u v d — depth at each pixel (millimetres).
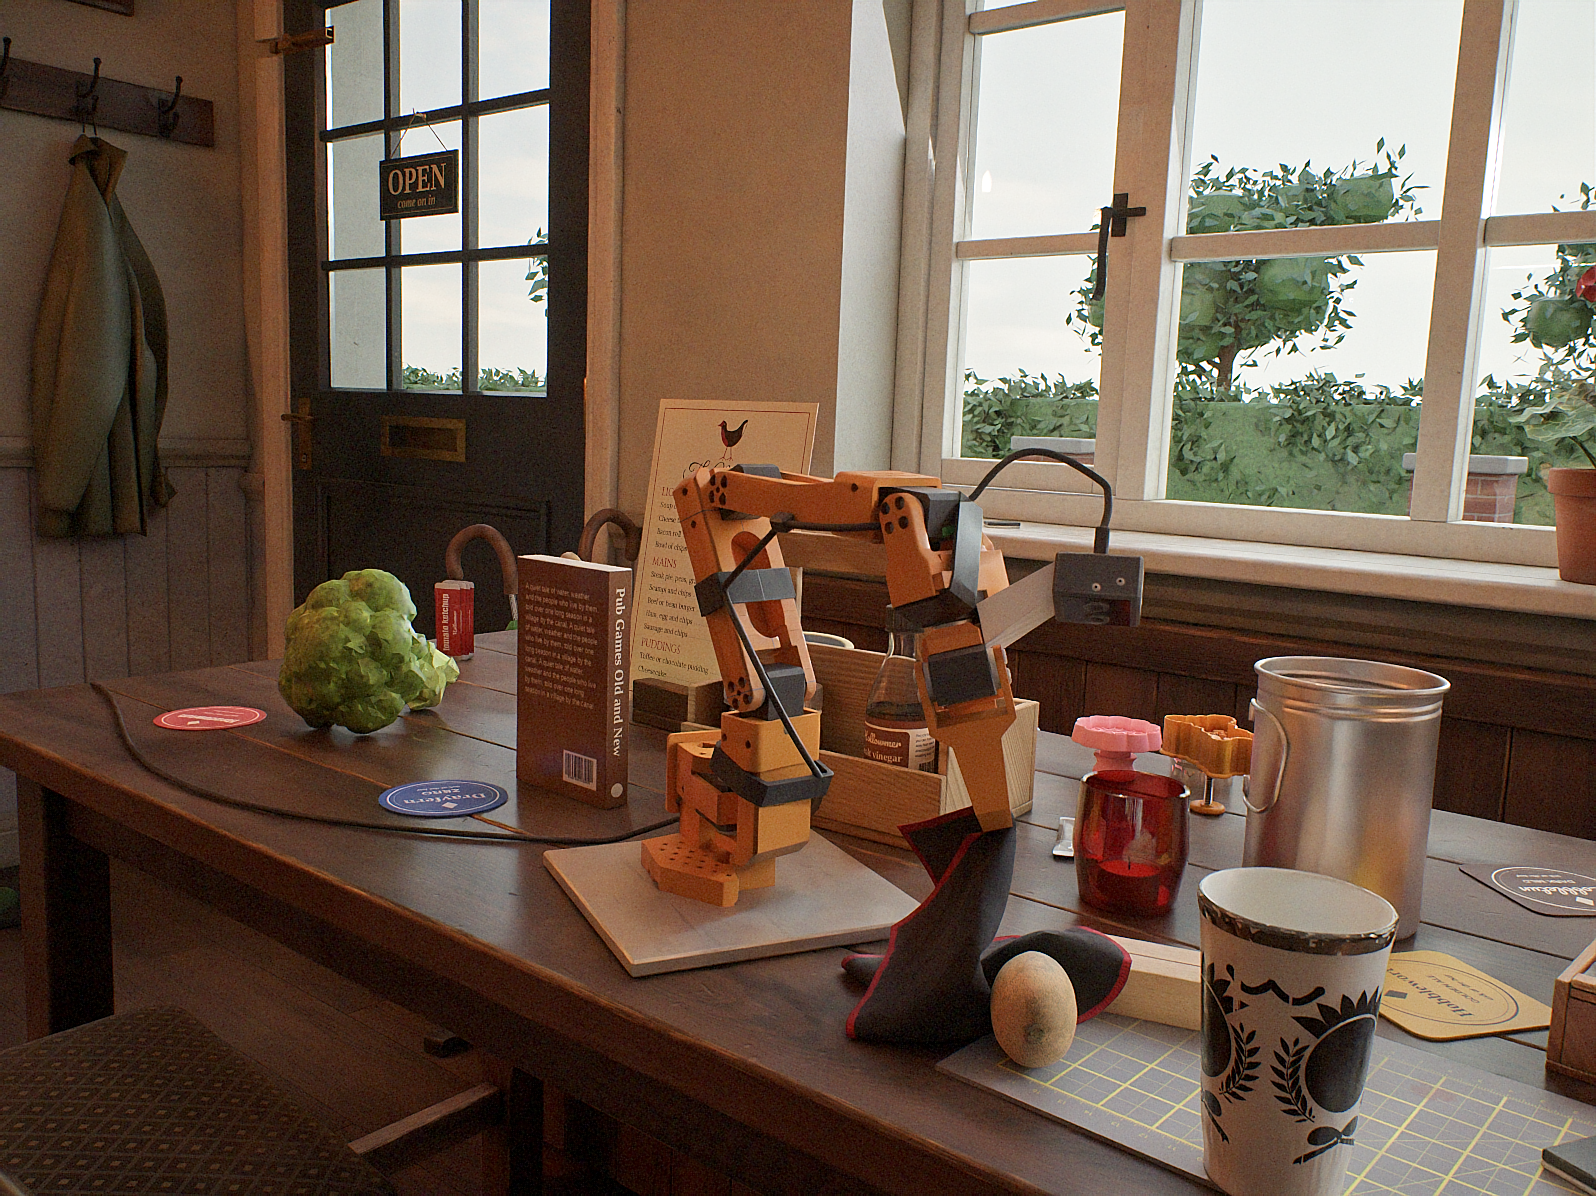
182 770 1039
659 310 2260
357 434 2870
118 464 2842
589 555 2221
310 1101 1985
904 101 2082
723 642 757
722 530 766
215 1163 956
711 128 2151
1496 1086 603
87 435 2751
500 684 1403
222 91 3022
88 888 1259
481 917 762
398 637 1135
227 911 1048
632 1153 1727
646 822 949
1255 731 811
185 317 3016
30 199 2743
